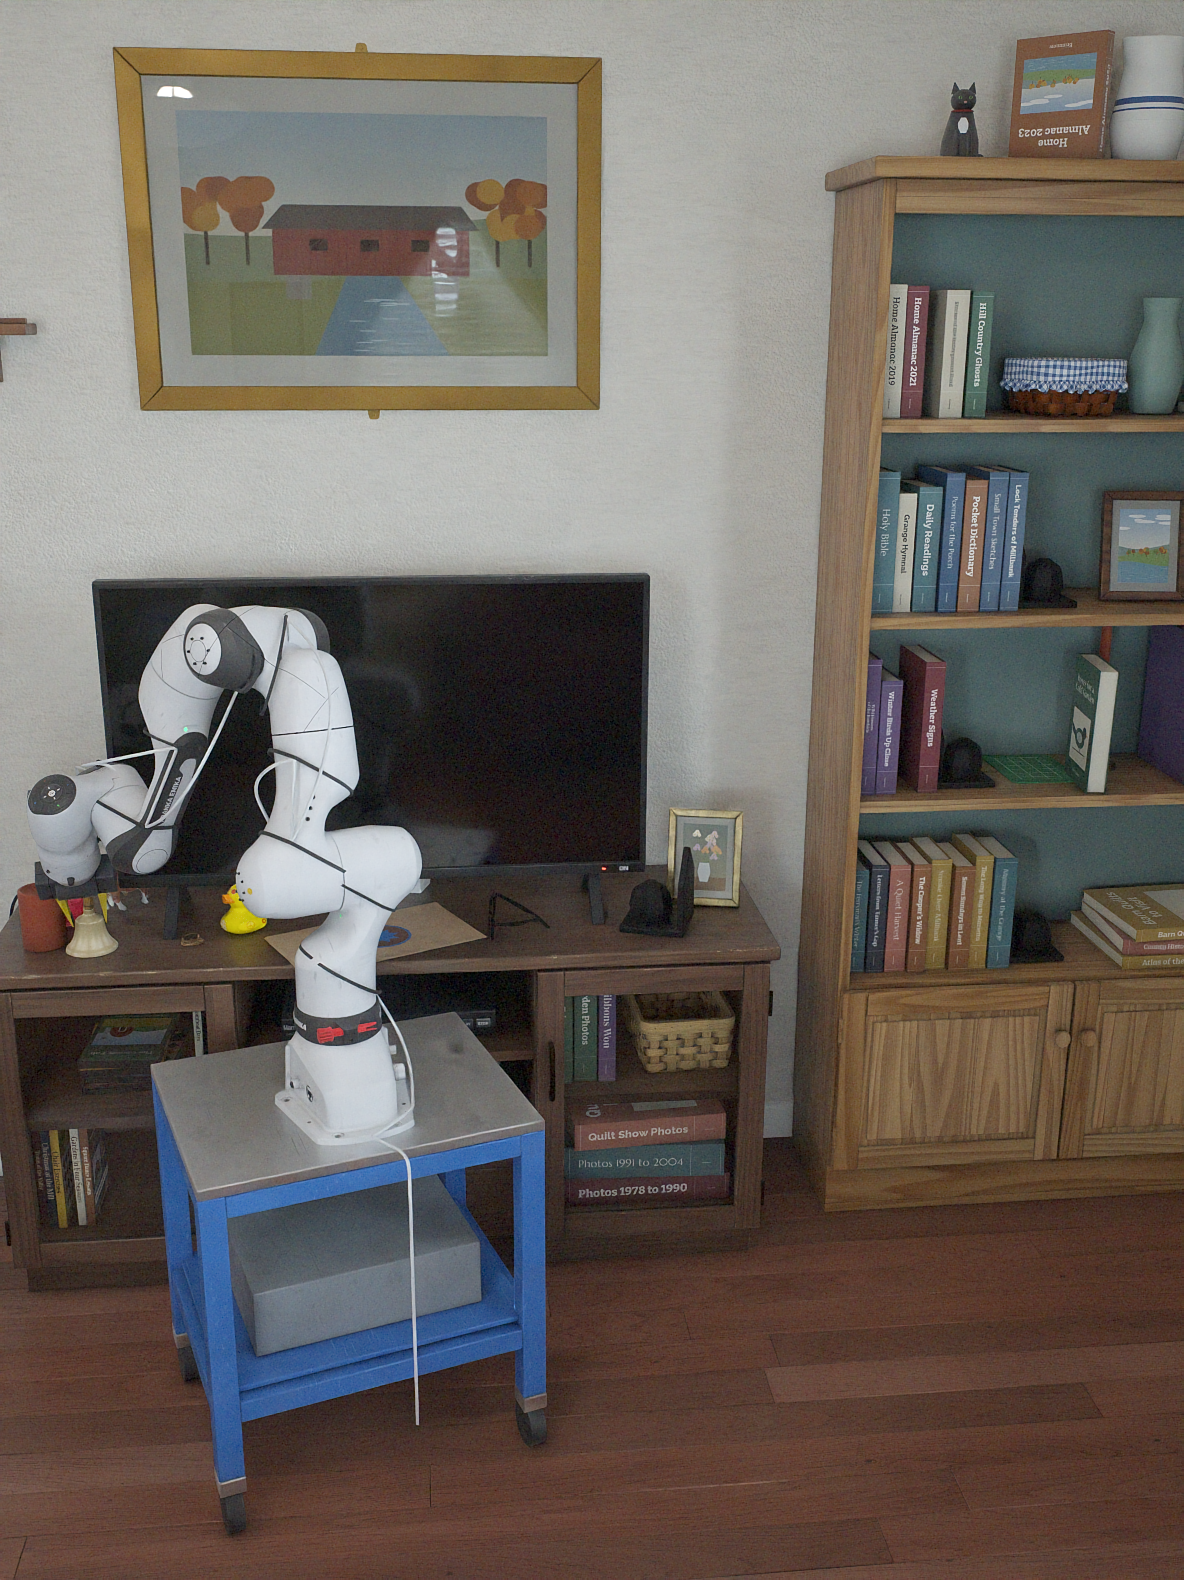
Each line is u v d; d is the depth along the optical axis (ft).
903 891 9.208
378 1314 7.302
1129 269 9.011
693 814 9.032
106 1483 7.350
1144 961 9.403
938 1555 6.947
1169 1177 9.795
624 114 8.547
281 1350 7.146
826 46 8.555
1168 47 8.061
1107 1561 6.919
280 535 9.013
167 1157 7.655
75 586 8.974
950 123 8.090
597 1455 7.545
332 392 8.753
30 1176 8.418
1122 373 8.475
